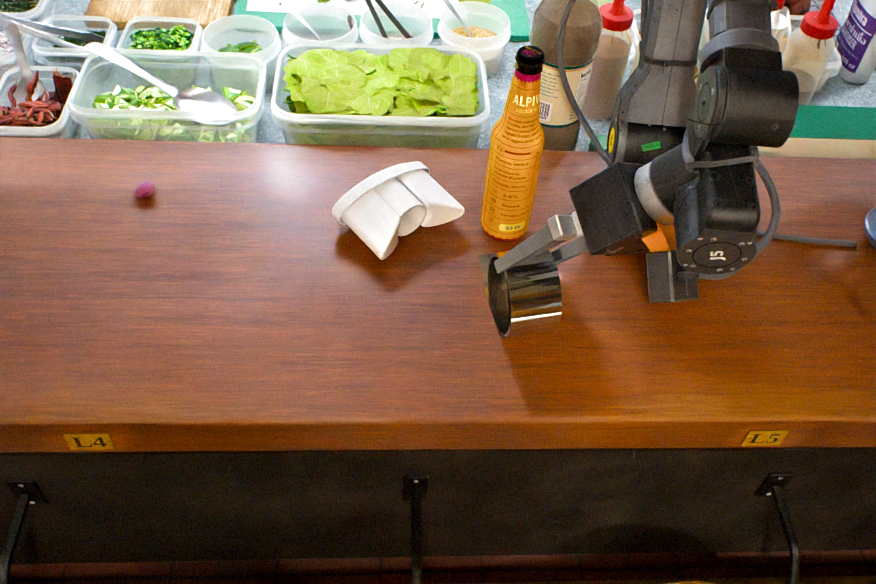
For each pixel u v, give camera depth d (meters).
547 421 0.794
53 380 0.782
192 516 1.506
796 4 1.382
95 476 1.382
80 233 0.904
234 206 0.947
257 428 0.776
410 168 0.939
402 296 0.879
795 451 1.431
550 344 0.851
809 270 0.946
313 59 1.085
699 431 0.819
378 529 1.583
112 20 1.238
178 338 0.823
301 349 0.825
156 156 0.992
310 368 0.811
